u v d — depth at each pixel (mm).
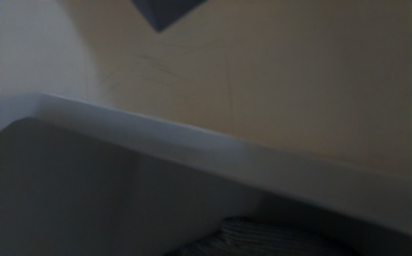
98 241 165
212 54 153
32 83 219
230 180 145
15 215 131
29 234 138
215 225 149
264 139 140
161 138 80
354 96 123
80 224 155
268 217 137
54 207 143
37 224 139
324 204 62
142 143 83
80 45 197
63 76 204
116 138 87
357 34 123
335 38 127
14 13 230
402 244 113
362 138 122
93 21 191
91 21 192
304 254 103
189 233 155
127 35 178
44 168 135
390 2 118
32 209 136
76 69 198
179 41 162
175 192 159
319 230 127
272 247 106
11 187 127
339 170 60
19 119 108
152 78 170
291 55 135
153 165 165
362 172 58
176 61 163
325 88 128
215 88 152
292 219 132
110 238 170
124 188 168
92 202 156
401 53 116
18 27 227
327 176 61
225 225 118
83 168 148
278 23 138
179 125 77
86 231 158
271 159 66
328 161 61
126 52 179
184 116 160
